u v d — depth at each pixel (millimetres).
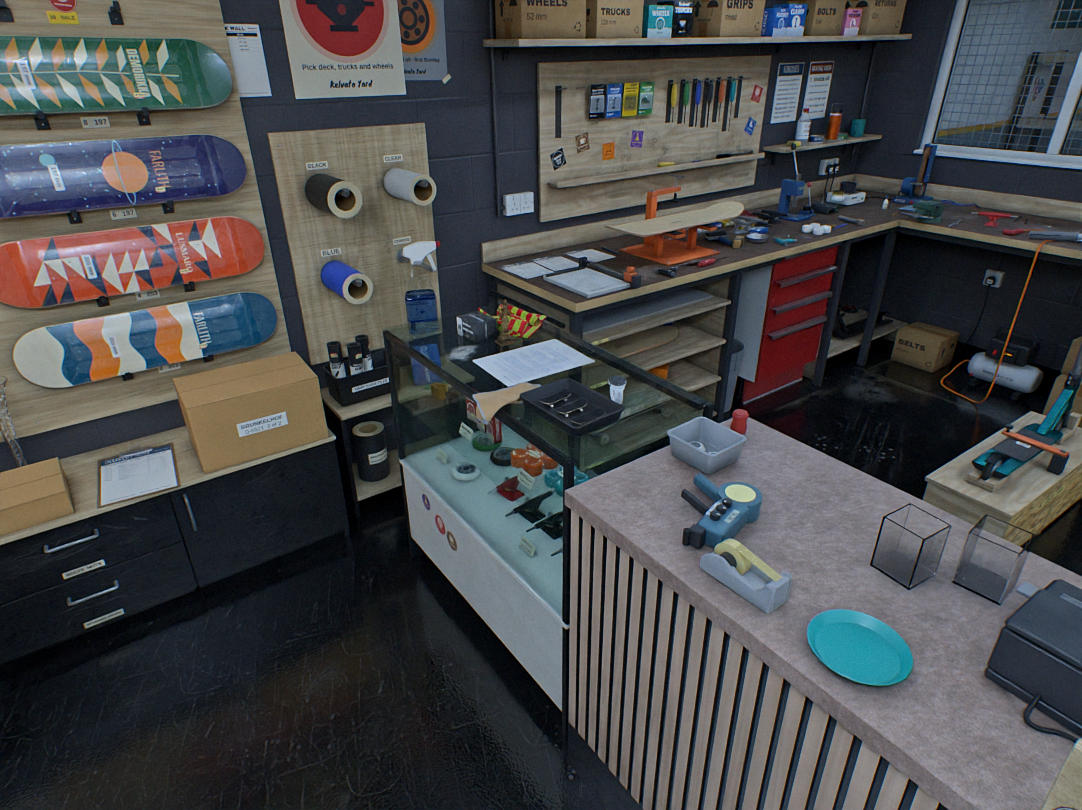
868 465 3215
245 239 2418
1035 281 3882
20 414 2253
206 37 2167
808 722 1067
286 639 2299
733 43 3147
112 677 2175
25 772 1901
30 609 2138
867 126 4392
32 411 2269
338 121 2505
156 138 2162
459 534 2192
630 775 1614
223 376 2384
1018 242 3326
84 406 2352
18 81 1910
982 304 4134
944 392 3877
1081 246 3206
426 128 2708
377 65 2512
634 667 1446
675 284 2873
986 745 932
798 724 1086
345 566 2617
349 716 2034
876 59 4224
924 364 4125
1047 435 2723
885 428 3522
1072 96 3570
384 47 2503
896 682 999
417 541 2568
